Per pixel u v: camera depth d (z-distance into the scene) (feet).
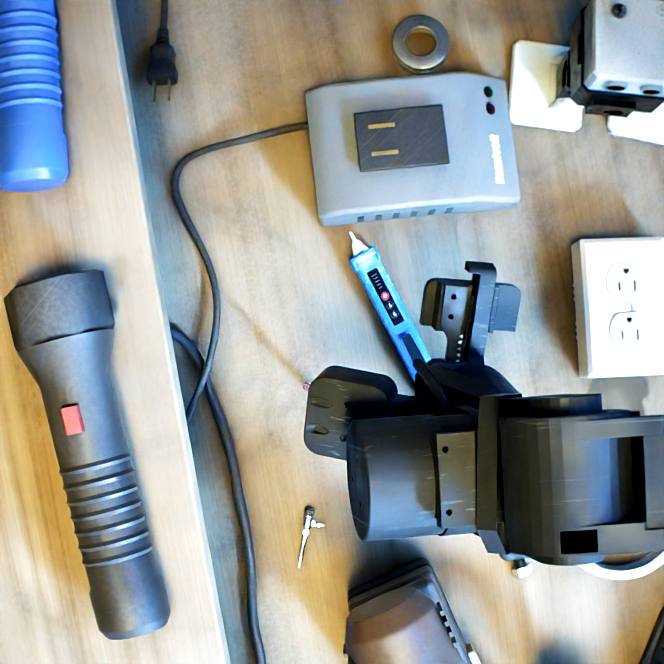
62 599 1.730
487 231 2.479
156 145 2.533
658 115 2.391
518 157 2.454
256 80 2.494
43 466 1.711
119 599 1.586
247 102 2.502
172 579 1.709
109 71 1.637
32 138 1.536
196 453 2.598
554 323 2.486
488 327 1.833
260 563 2.610
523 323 2.493
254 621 2.599
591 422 1.293
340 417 1.764
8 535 1.728
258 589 2.617
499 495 1.502
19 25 1.512
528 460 1.337
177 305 2.567
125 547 1.589
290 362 2.555
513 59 2.415
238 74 2.497
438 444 1.488
